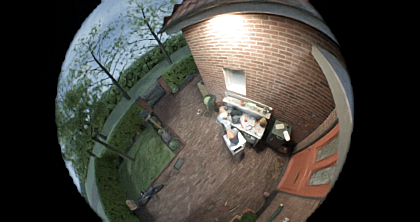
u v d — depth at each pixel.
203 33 1.327
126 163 3.354
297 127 1.360
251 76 1.479
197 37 1.477
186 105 4.475
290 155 1.776
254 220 0.754
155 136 3.881
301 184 0.606
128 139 3.893
